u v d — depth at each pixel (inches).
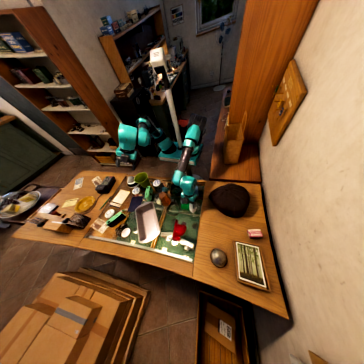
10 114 112.41
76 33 68.41
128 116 85.55
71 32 66.67
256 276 25.54
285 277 25.32
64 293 47.02
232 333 45.51
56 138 122.31
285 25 29.19
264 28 29.70
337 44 20.01
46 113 84.93
